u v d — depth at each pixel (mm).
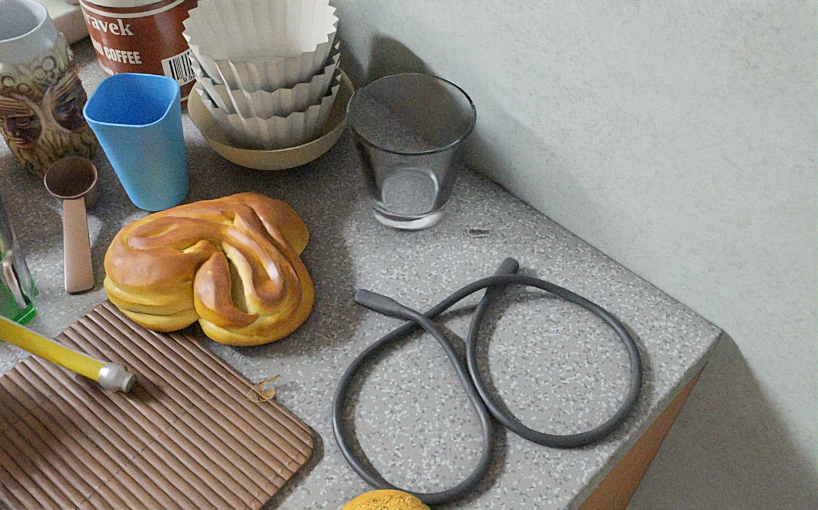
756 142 477
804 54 426
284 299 549
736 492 674
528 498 487
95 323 565
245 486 484
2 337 512
